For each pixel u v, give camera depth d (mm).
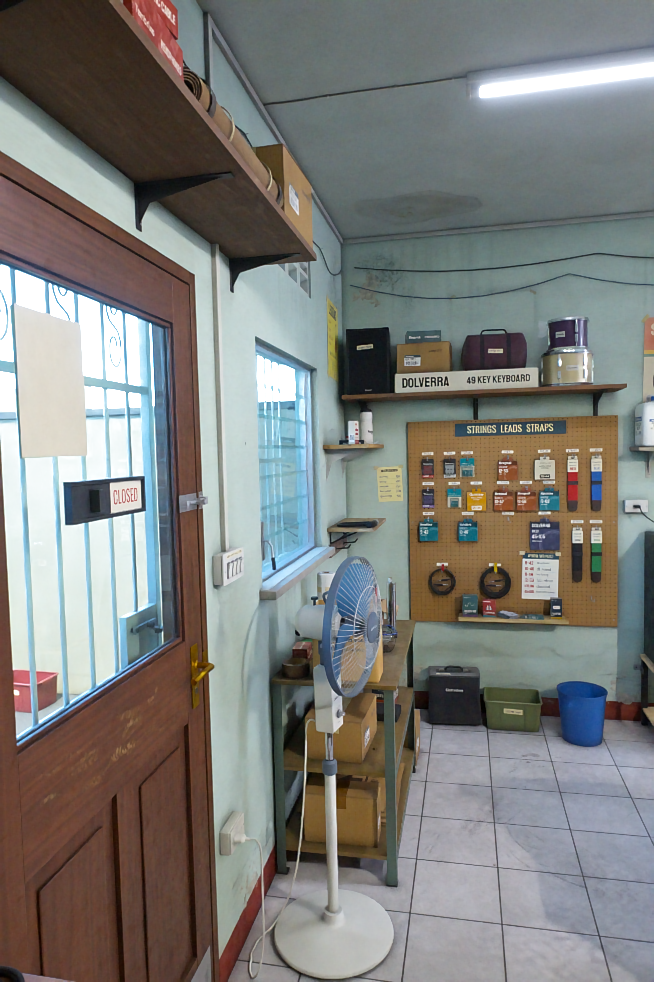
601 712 3470
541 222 3709
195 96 1227
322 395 3411
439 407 3906
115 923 1400
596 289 3687
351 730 2461
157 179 1467
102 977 1336
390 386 3818
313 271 3239
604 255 3667
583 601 3787
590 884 2389
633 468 3707
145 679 1516
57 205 1203
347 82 2268
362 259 3943
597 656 3811
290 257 2078
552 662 3865
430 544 3946
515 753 3424
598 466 3706
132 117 1196
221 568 1911
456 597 3935
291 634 2762
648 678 3761
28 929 1125
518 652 3902
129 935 1433
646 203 3478
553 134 2682
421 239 3865
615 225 3646
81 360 1306
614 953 2063
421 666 4026
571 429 3740
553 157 2896
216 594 1943
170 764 1650
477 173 3046
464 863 2527
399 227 3761
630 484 3715
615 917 2219
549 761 3328
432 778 3185
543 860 2534
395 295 3917
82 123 1213
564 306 3727
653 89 2359
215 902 1909
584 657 3826
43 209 1166
